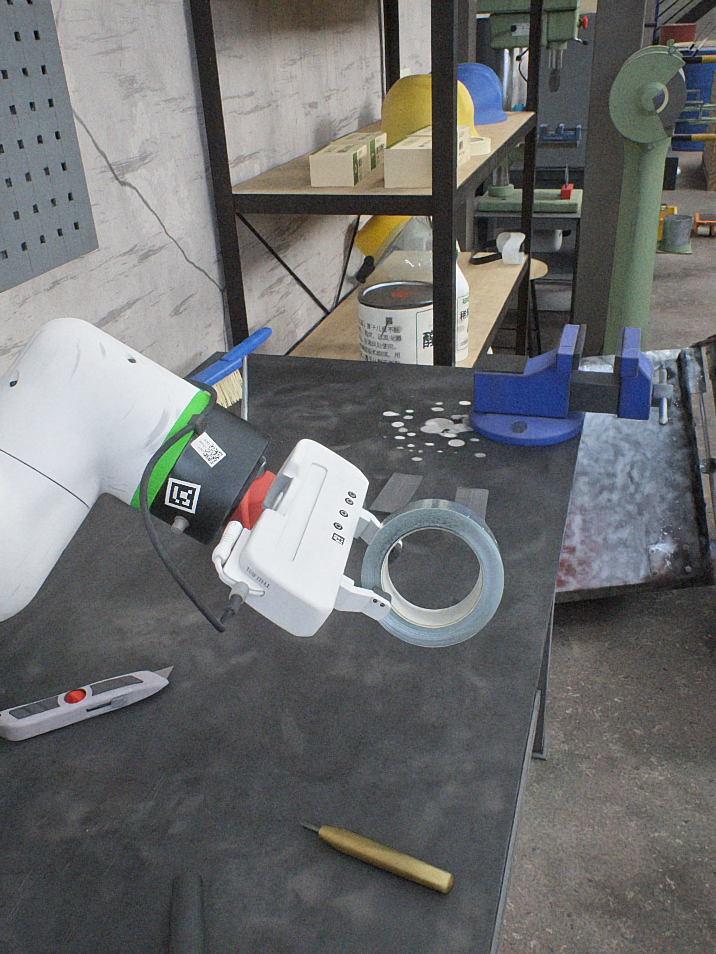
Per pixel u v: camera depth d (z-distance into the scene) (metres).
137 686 0.786
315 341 1.994
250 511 0.967
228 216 1.537
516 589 0.919
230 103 1.578
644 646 2.049
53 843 0.663
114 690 0.780
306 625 0.592
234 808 0.684
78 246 1.153
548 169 3.838
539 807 1.656
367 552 0.657
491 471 1.152
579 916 1.456
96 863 0.645
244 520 0.925
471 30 3.093
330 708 0.776
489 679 0.799
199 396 0.637
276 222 1.836
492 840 0.646
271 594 0.587
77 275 1.193
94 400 0.598
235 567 0.588
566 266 4.320
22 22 1.008
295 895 0.614
